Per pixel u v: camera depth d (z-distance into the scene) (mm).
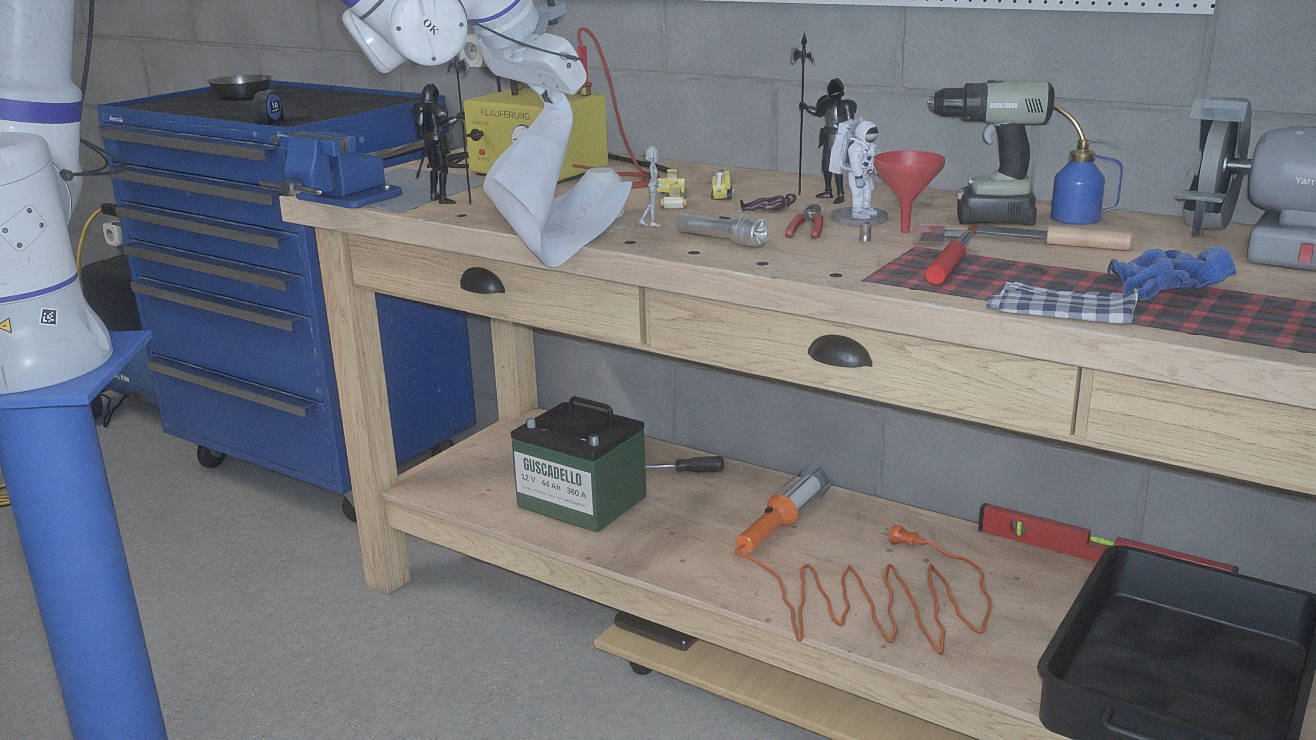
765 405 2526
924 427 2327
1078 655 1867
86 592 1563
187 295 2733
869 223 1826
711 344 1841
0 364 1393
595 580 2190
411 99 2758
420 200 2158
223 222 2607
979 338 1526
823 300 1637
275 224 2514
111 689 1624
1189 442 1475
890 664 1866
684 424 2670
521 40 1731
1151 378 1419
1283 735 1681
